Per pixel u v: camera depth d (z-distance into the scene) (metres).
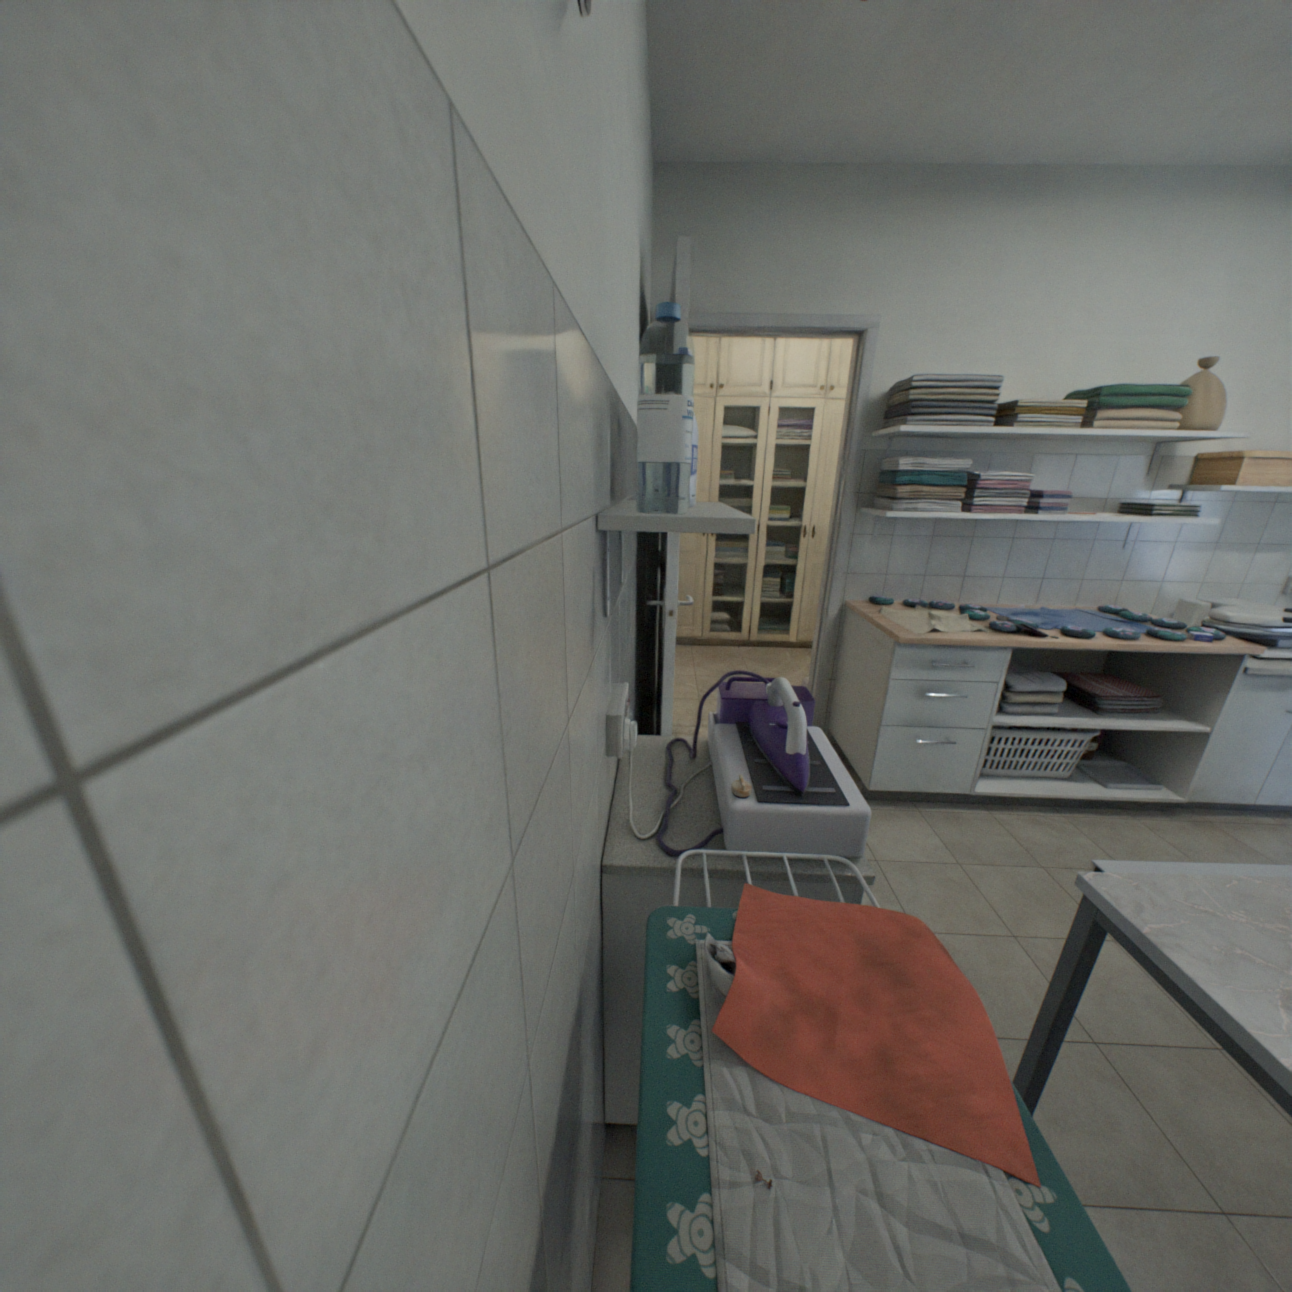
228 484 0.108
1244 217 2.041
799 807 0.852
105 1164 0.087
